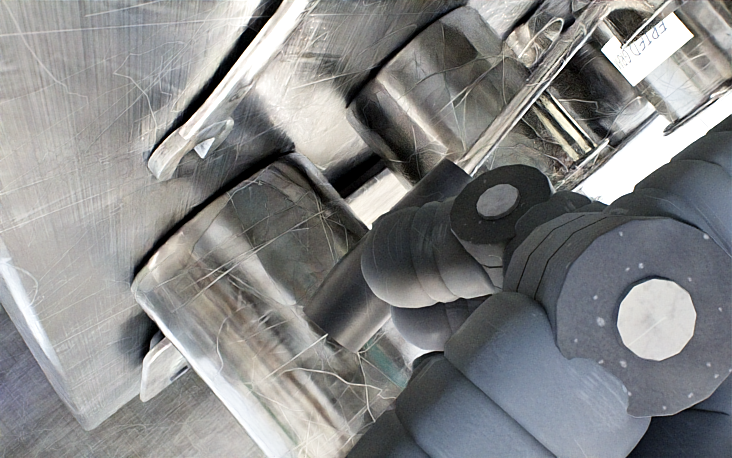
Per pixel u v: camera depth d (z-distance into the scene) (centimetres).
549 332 7.5
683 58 61.9
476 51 39.8
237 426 205.7
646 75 64.8
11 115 18.9
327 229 39.3
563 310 7.4
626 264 7.5
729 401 8.8
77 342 44.0
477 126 39.1
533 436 7.5
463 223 12.1
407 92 39.6
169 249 38.2
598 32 66.1
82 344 45.3
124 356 58.9
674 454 8.5
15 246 25.9
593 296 7.4
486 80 39.5
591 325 7.5
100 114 22.2
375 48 36.6
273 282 37.7
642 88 66.6
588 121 76.2
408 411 7.9
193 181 33.9
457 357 8.0
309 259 38.3
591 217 8.3
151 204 32.4
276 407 38.2
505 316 7.8
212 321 38.3
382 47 37.3
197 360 39.8
